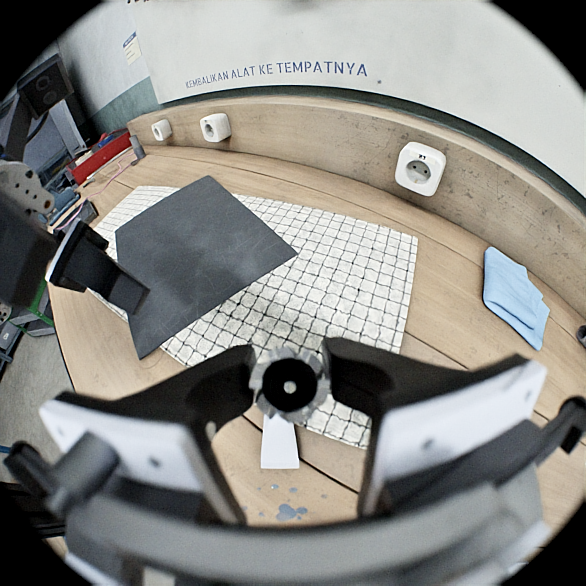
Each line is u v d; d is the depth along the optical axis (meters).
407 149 0.258
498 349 0.211
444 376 0.052
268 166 0.454
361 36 0.205
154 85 0.517
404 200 0.366
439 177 0.258
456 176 0.268
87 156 0.673
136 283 0.109
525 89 0.116
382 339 0.231
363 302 0.256
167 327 0.251
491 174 0.224
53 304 0.298
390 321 0.241
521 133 0.176
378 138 0.305
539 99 0.109
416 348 0.227
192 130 0.537
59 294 0.311
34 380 1.007
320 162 0.416
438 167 0.247
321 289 0.269
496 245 0.295
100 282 0.110
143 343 0.241
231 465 0.176
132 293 0.107
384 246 0.300
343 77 0.296
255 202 0.372
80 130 1.202
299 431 0.193
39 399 0.926
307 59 0.291
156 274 0.298
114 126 0.982
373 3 0.136
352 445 0.182
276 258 0.296
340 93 0.343
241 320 0.254
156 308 0.267
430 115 0.279
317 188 0.392
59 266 0.089
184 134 0.570
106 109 0.853
